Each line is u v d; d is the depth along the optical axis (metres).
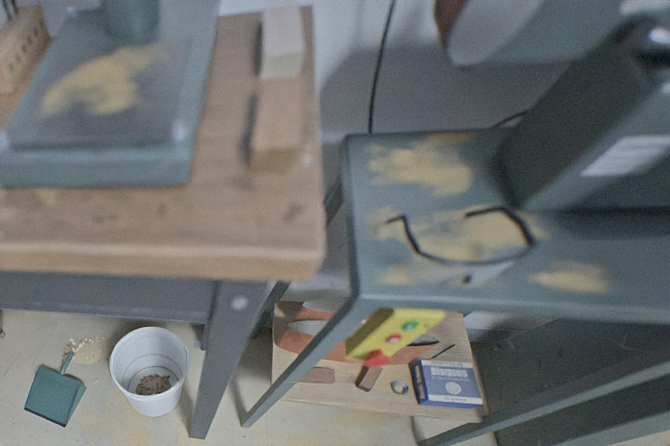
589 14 0.295
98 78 0.342
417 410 0.781
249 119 0.341
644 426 0.662
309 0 0.456
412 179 0.490
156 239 0.291
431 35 0.465
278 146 0.284
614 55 0.315
